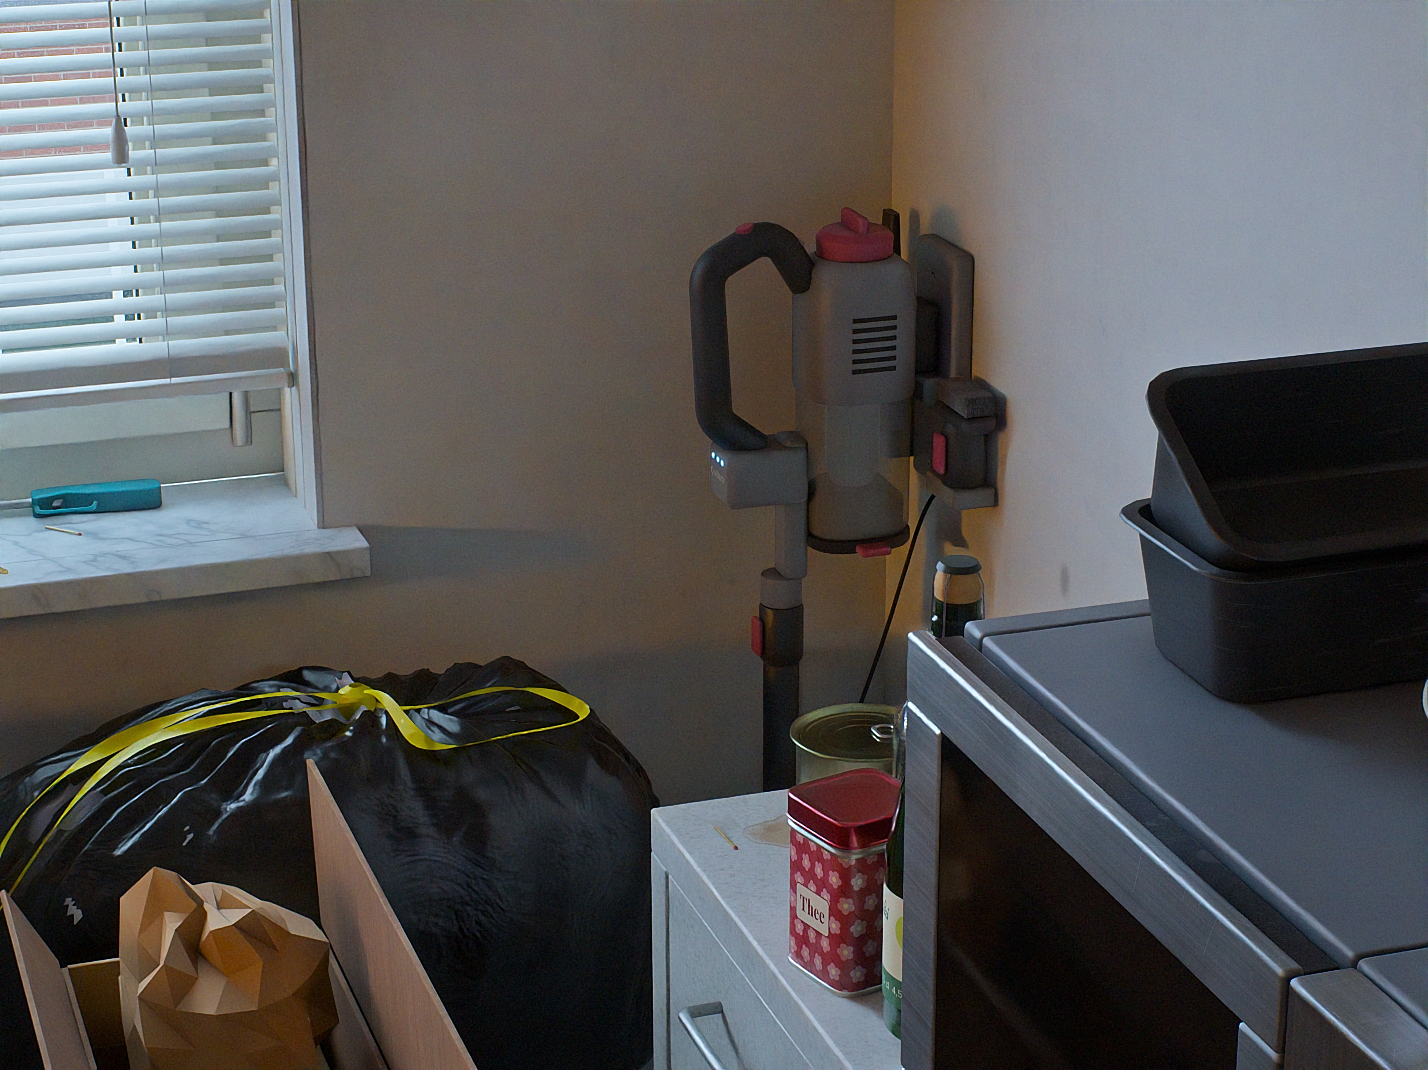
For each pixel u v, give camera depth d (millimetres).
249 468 2840
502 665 2637
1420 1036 1149
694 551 2830
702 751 2899
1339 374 1498
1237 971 1235
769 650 2704
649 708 2866
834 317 2587
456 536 2748
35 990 2135
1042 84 2443
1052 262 2462
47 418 2749
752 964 2101
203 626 2697
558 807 2528
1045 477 2522
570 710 2585
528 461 2748
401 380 2685
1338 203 2019
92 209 2621
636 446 2778
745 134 2717
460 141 2634
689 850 2234
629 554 2809
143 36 2583
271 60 2654
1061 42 2401
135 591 2605
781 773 2744
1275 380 1487
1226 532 1402
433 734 2520
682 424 2785
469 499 2741
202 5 2593
